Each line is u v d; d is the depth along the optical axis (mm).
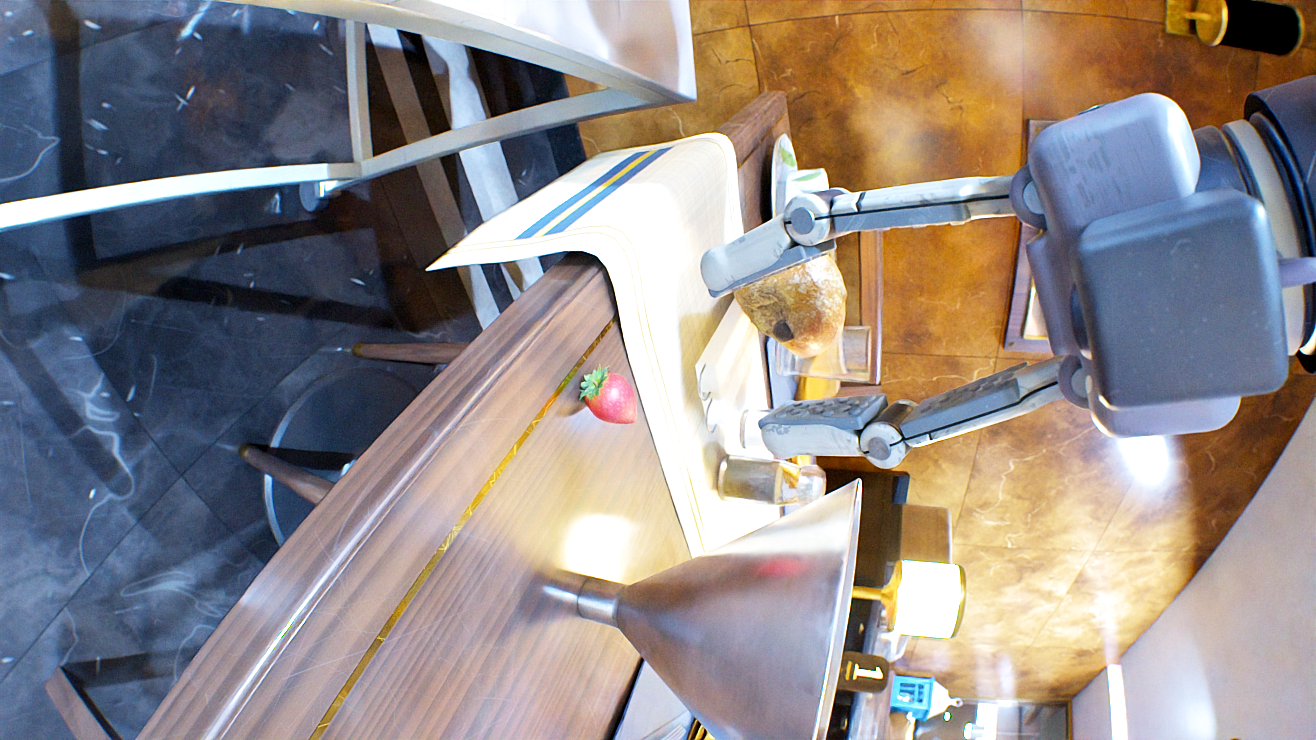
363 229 847
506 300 1248
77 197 290
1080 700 2224
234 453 632
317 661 109
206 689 86
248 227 635
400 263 938
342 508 136
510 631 188
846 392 1098
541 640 207
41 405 353
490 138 542
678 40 421
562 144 1344
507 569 187
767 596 167
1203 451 1180
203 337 581
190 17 460
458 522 164
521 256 258
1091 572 1661
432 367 1036
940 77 949
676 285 328
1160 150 50
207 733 77
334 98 741
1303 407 933
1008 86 901
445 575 157
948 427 104
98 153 391
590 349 240
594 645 250
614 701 271
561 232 272
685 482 358
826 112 1090
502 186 1198
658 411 310
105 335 437
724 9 1012
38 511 340
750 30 1026
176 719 78
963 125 993
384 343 825
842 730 2059
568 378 224
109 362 444
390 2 169
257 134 620
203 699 84
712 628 176
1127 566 1575
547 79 1234
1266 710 828
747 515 533
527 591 199
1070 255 52
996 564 1809
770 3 974
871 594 531
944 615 469
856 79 1019
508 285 1252
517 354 194
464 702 161
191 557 548
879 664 713
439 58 952
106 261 429
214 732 78
